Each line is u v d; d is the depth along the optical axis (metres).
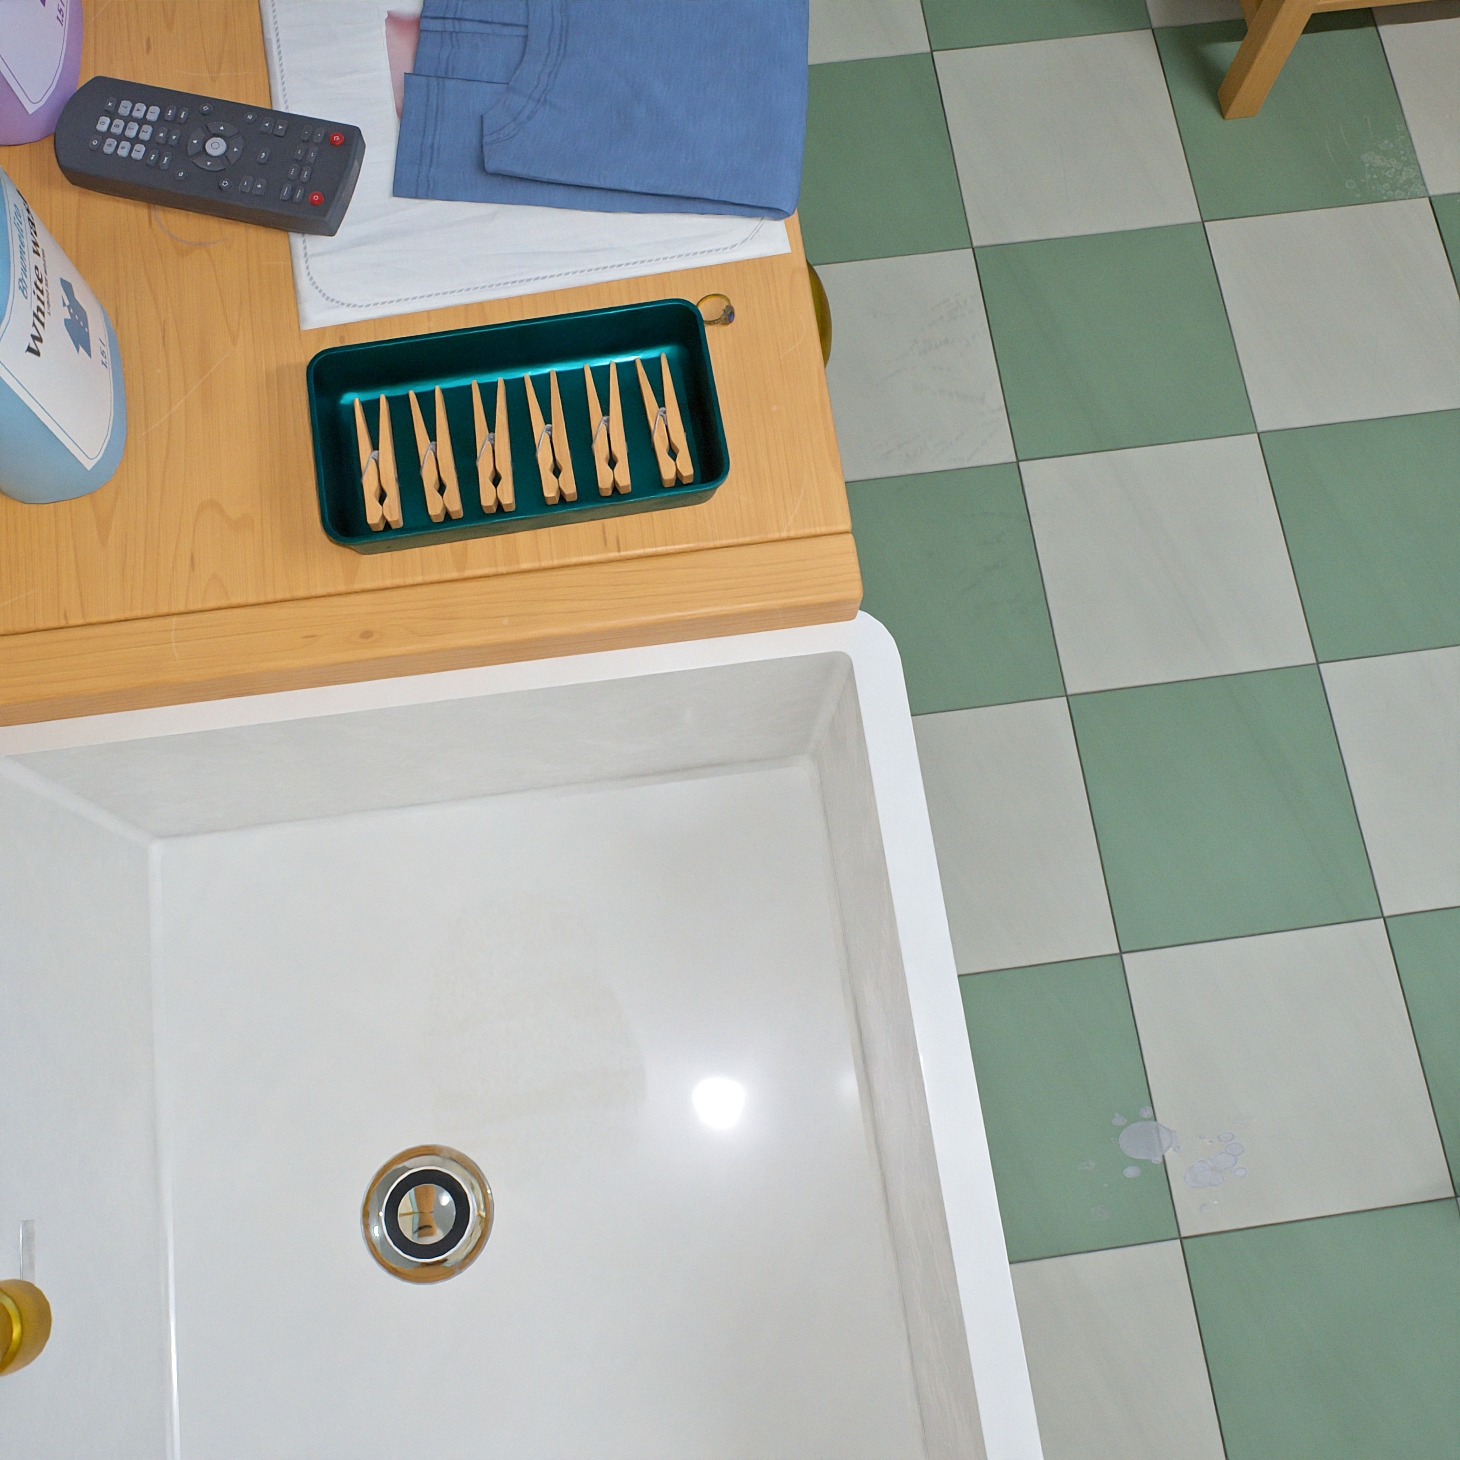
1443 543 1.721
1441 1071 1.554
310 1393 0.862
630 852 0.953
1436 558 1.716
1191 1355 1.474
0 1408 0.671
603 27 0.811
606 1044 0.919
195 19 0.821
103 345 0.728
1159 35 1.913
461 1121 0.905
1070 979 1.575
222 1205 0.890
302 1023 0.920
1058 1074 1.548
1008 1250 1.499
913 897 0.732
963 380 1.771
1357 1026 1.566
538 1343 0.871
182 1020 0.920
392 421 0.753
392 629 0.724
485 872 0.948
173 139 0.768
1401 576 1.709
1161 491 1.734
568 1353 0.870
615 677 0.762
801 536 0.743
